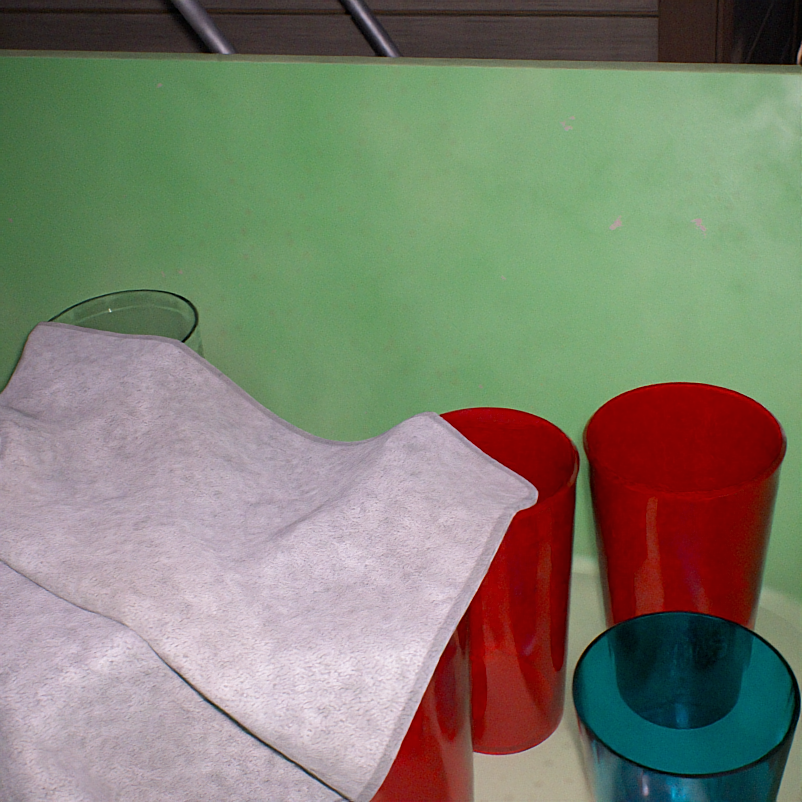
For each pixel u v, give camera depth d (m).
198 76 0.705
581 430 0.673
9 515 0.505
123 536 0.495
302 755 0.448
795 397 0.625
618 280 0.644
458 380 0.693
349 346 0.713
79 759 0.455
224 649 0.448
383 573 0.482
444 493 0.515
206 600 0.462
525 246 0.658
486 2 1.403
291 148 0.695
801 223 0.603
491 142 0.650
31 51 0.751
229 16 1.534
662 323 0.641
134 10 1.596
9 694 0.442
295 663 0.444
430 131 0.661
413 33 1.457
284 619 0.462
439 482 0.525
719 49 1.328
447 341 0.689
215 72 0.700
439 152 0.663
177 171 0.726
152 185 0.735
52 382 0.617
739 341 0.629
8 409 0.589
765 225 0.609
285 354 0.731
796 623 0.637
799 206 0.601
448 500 0.510
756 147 0.601
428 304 0.688
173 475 0.542
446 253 0.676
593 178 0.635
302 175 0.696
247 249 0.722
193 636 0.448
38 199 0.768
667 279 0.634
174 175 0.727
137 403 0.594
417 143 0.666
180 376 0.614
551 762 0.581
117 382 0.605
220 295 0.737
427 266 0.682
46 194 0.765
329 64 0.673
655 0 1.333
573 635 0.648
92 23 1.613
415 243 0.681
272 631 0.455
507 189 0.654
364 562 0.489
